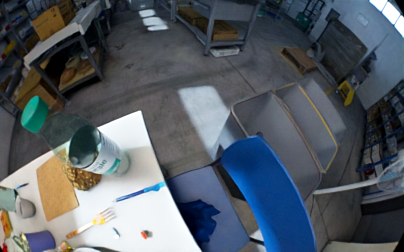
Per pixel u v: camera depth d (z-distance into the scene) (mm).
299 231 178
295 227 190
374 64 1283
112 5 2419
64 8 441
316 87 711
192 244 185
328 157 486
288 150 560
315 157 431
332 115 644
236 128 493
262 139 228
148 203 213
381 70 1086
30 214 94
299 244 169
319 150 601
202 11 1182
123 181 224
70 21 592
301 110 672
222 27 1441
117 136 264
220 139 697
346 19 1520
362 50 1095
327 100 655
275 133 617
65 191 180
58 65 962
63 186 183
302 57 1895
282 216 229
